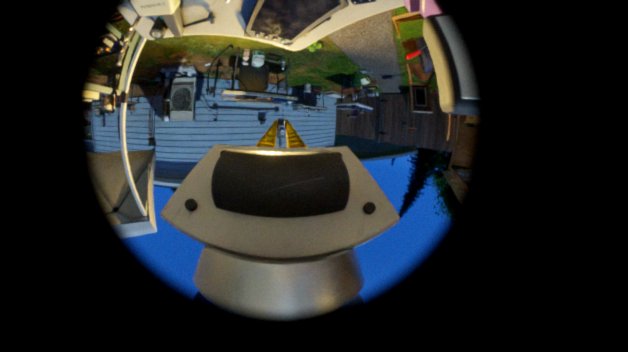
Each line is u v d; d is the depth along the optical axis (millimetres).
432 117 1235
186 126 2327
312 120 4373
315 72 2381
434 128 1156
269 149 76
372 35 762
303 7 156
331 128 5020
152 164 1018
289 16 191
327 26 220
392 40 654
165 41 671
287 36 278
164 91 1640
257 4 148
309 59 1778
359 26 715
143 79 1260
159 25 81
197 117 2476
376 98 3310
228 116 2901
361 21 630
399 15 277
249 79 2026
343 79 2450
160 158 1844
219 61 1685
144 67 881
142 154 1151
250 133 3245
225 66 2057
